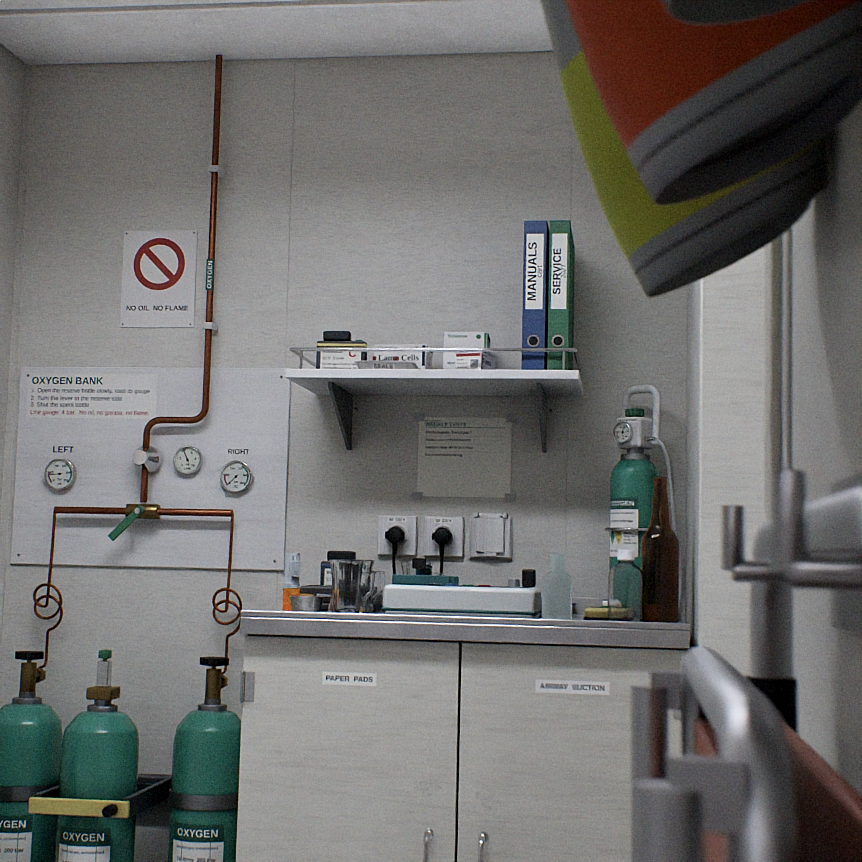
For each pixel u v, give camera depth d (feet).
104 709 9.000
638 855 1.380
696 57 1.911
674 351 9.496
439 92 9.917
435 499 9.628
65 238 10.211
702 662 2.102
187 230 10.073
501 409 9.625
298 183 9.999
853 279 2.423
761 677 2.631
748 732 1.442
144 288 10.075
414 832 7.797
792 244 3.344
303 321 9.891
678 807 1.364
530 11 9.136
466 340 9.303
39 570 9.984
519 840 7.711
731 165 2.308
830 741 2.643
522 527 9.523
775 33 1.891
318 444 9.785
